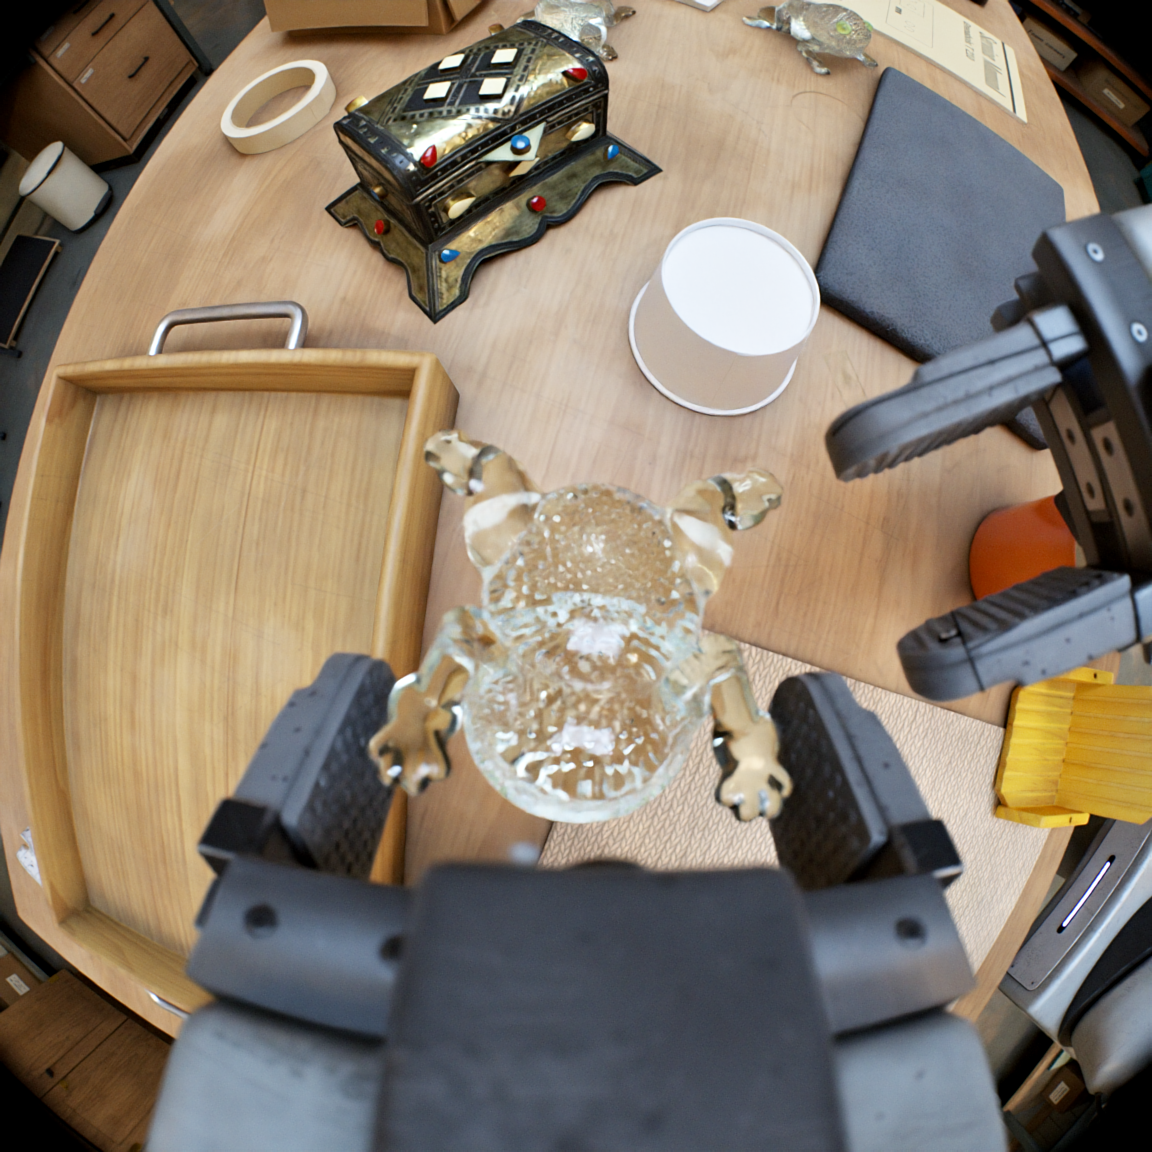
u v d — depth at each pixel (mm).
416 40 295
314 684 96
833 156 289
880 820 73
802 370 284
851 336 285
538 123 221
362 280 287
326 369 238
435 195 227
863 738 88
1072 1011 232
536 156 242
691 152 289
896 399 88
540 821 277
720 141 290
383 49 295
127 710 271
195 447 276
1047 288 82
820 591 280
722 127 290
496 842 277
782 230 287
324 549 273
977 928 267
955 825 271
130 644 272
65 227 1131
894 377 284
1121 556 91
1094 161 1125
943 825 68
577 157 264
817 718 97
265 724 270
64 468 259
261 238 289
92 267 291
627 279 286
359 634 272
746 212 287
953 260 266
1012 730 265
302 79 287
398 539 228
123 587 273
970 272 266
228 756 270
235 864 55
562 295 286
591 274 286
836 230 269
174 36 864
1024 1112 816
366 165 222
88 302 290
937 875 61
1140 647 1065
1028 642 79
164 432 276
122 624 273
